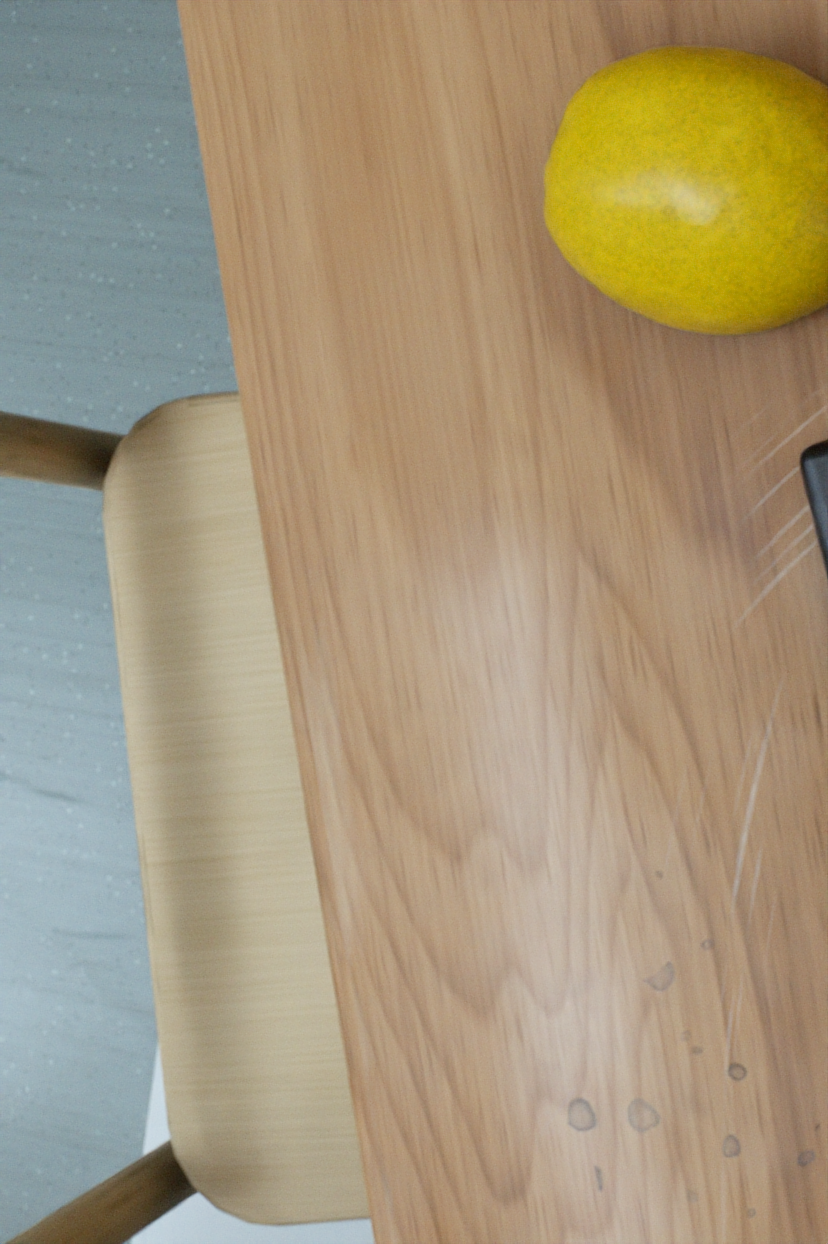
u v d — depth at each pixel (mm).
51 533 1442
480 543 585
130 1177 902
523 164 581
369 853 595
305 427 601
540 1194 579
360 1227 1358
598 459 574
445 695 588
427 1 589
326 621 599
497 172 583
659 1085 569
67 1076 1438
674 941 568
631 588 571
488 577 584
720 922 564
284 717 902
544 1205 579
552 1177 578
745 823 562
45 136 1444
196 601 915
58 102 1441
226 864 910
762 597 560
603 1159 574
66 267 1439
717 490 564
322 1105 896
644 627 570
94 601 1432
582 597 576
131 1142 1423
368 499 595
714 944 564
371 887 594
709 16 565
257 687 906
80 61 1435
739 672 562
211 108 610
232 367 1401
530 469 580
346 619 597
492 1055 583
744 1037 562
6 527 1453
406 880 591
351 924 596
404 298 592
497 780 583
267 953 904
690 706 566
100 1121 1430
